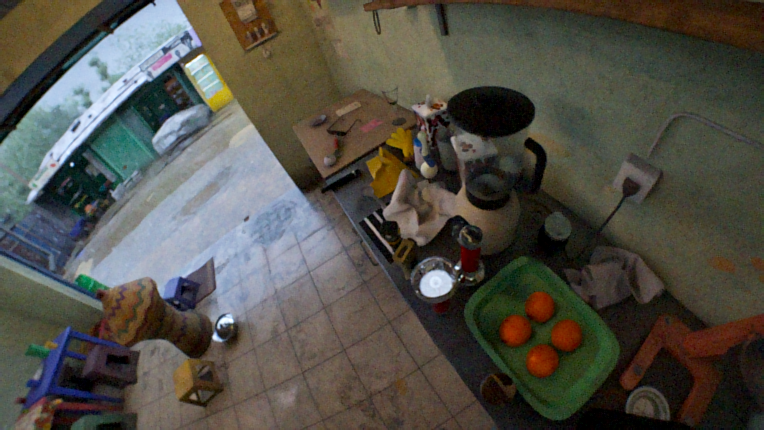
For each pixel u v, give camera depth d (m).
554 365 0.337
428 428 0.913
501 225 0.479
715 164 0.184
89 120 4.767
